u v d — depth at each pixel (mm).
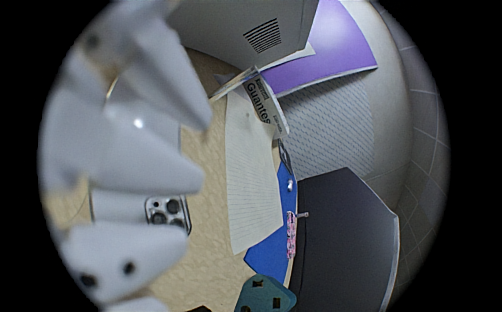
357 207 347
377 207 272
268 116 341
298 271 284
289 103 1106
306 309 141
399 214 958
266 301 77
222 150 162
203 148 133
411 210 597
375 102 810
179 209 79
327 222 392
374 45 407
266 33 168
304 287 216
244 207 167
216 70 209
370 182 1284
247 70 101
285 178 416
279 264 206
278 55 316
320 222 413
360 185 417
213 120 162
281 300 72
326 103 1022
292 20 126
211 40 142
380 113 830
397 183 998
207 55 194
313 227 413
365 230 248
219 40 151
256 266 141
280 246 234
